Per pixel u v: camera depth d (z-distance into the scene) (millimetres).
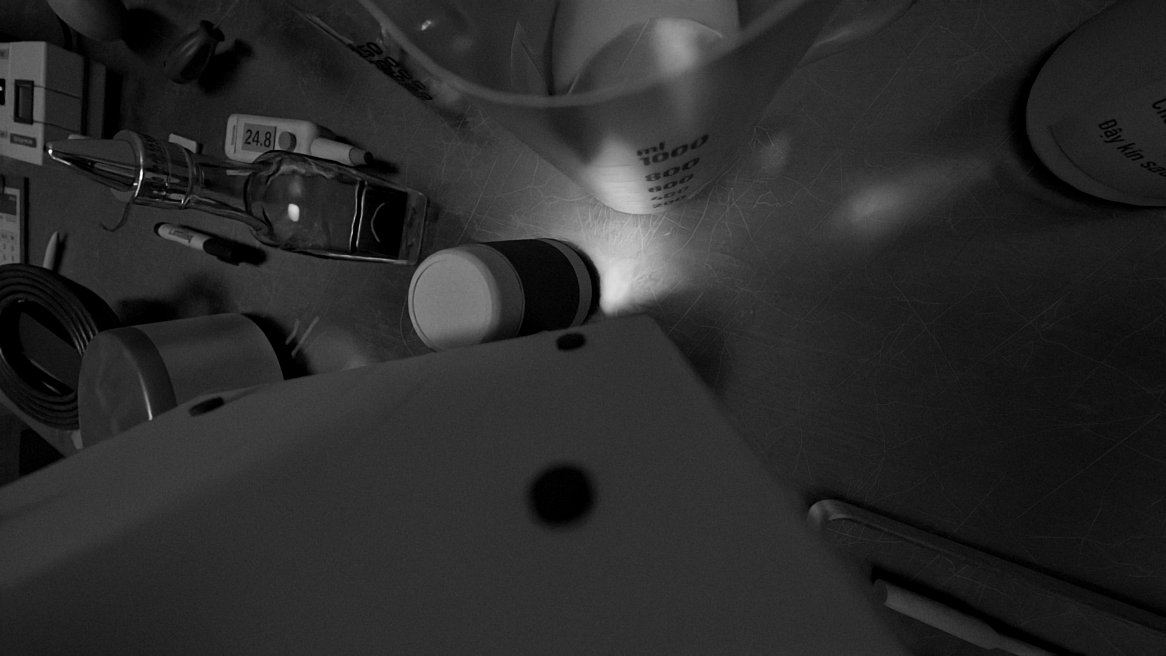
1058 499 151
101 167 127
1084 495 149
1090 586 149
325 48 289
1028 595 154
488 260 129
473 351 81
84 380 285
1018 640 151
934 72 159
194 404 90
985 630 152
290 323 318
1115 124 120
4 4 501
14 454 890
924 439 166
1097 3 141
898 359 168
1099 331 145
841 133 172
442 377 69
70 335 338
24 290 344
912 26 161
